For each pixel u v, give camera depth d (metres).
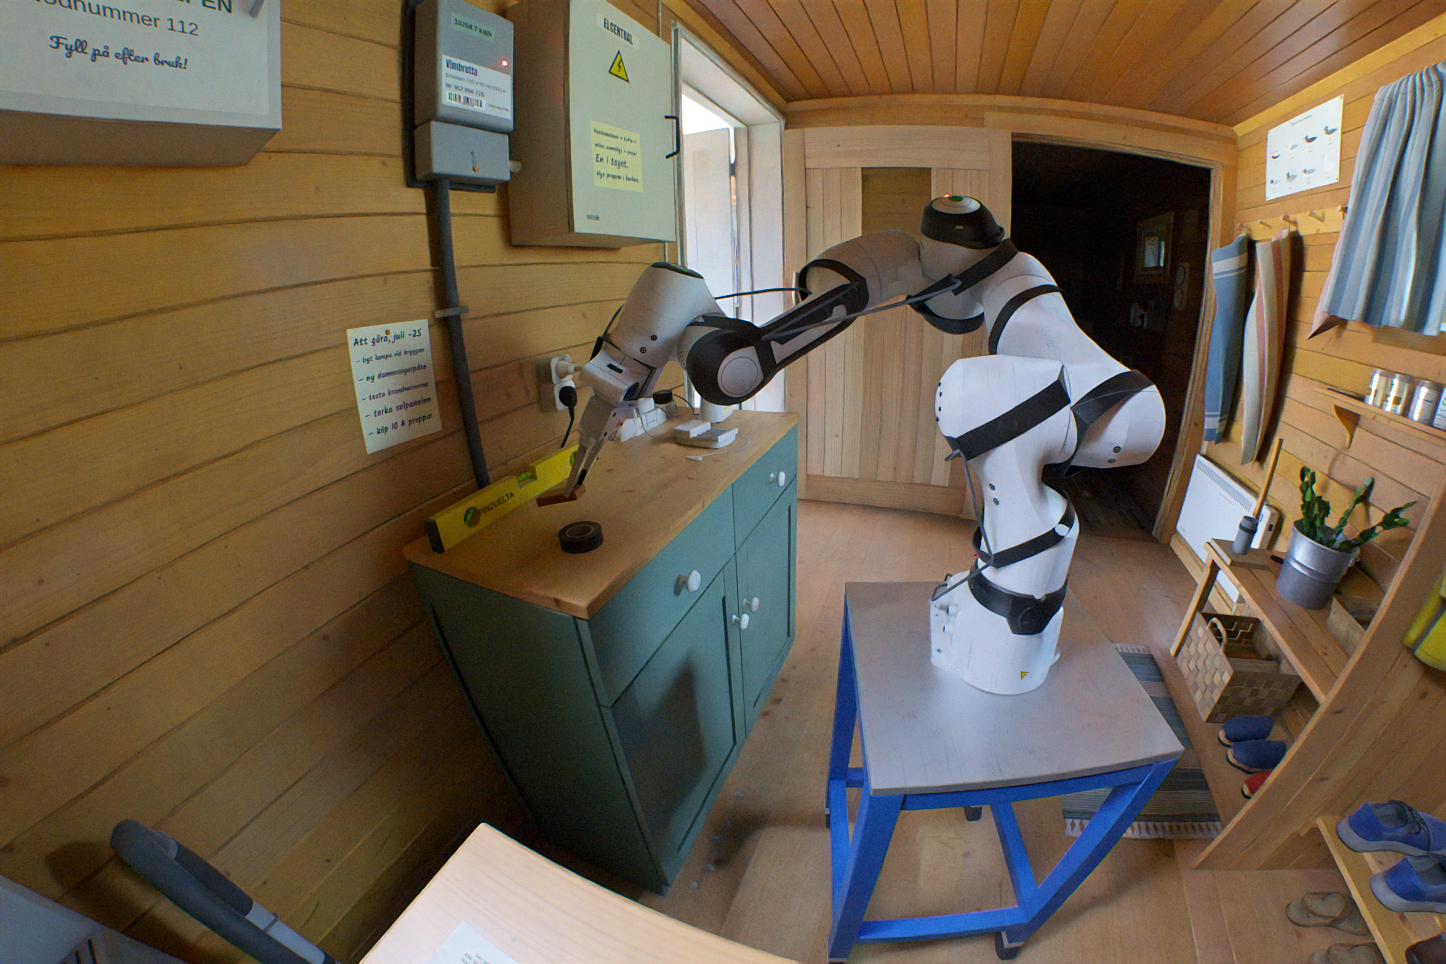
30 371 0.202
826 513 2.647
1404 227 0.581
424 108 0.534
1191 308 1.994
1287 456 1.252
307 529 0.543
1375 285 0.704
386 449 0.660
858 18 1.181
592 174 0.779
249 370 0.436
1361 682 0.484
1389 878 0.393
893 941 0.650
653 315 0.592
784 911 0.856
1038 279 0.532
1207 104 1.206
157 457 0.337
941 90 1.715
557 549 0.664
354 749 0.608
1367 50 0.570
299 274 0.471
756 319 2.489
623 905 0.214
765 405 2.663
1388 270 0.674
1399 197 0.589
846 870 0.576
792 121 2.048
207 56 0.220
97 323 0.254
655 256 1.301
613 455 1.033
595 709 0.628
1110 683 0.537
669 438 1.132
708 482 0.878
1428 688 0.426
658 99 0.904
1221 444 1.734
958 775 0.450
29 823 0.183
